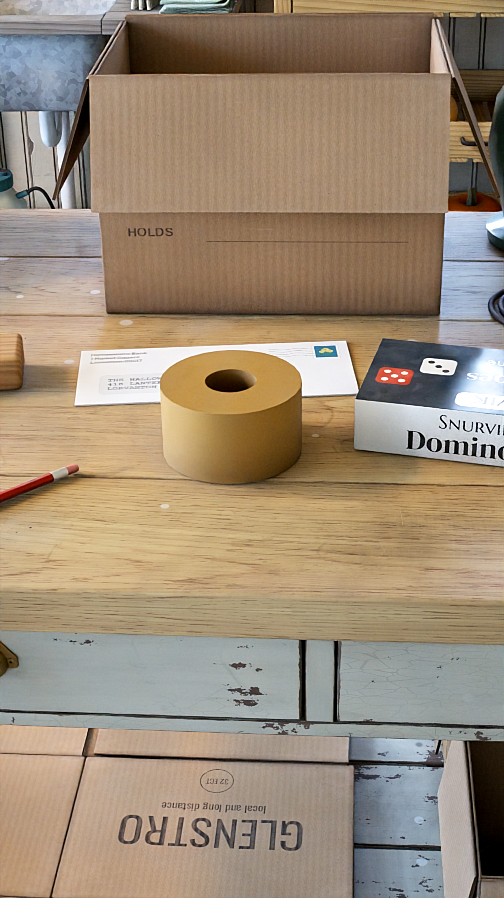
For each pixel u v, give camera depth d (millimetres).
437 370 1117
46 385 1209
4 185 3035
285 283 1310
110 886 1496
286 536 993
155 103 1220
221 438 1037
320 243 1288
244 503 1033
